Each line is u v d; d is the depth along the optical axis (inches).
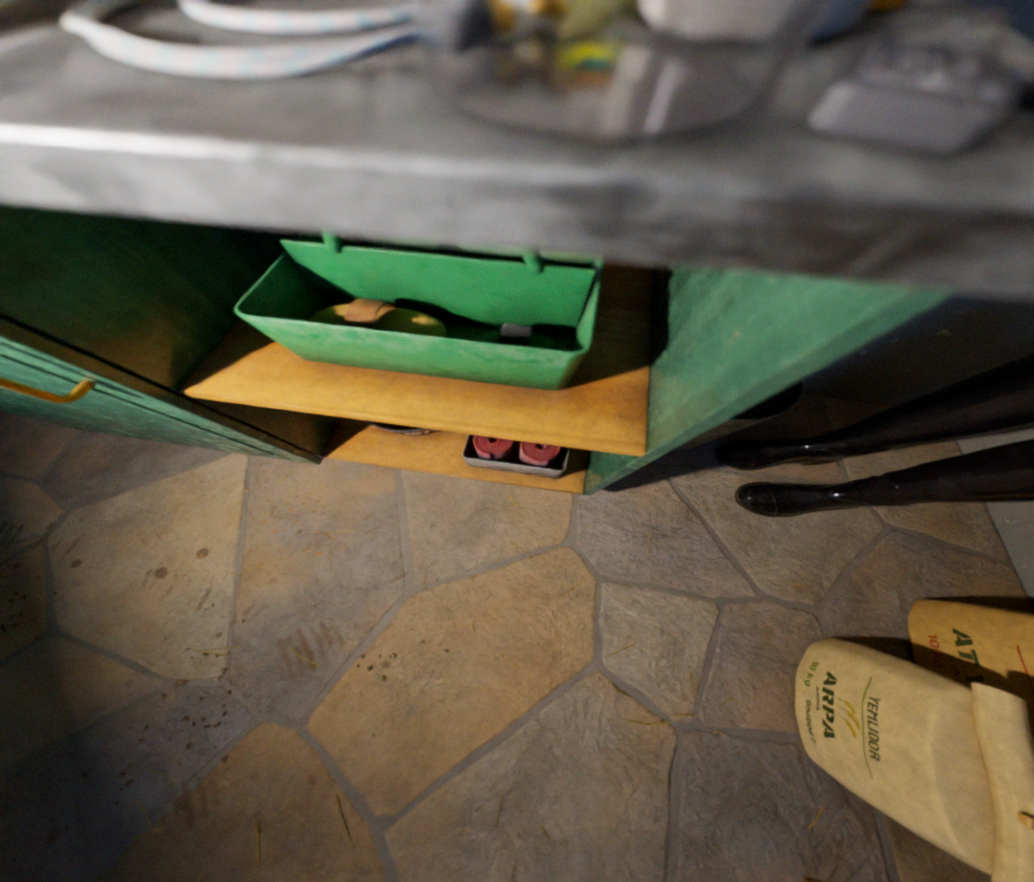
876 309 5.81
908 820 17.24
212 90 4.31
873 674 21.14
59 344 12.69
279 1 6.38
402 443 30.91
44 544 30.23
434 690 25.20
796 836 21.63
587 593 28.37
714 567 29.39
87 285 13.01
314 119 3.91
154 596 28.17
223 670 25.59
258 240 19.58
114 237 13.46
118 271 13.81
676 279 16.80
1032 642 20.56
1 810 22.10
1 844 21.37
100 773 22.98
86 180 4.36
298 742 23.77
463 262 14.71
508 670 25.80
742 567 29.44
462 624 27.26
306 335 14.77
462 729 24.13
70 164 4.17
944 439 23.38
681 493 32.65
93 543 30.23
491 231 4.20
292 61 4.36
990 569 29.33
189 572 29.07
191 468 33.77
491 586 28.61
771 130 3.80
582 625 27.25
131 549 29.98
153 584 28.61
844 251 3.77
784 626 27.24
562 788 22.68
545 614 27.62
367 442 30.95
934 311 25.03
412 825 21.85
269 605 27.88
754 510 31.18
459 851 21.30
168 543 30.23
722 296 11.51
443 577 28.97
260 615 27.53
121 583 28.65
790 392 25.87
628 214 3.73
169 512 31.57
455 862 21.07
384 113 3.99
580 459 30.18
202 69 4.45
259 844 21.41
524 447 26.09
